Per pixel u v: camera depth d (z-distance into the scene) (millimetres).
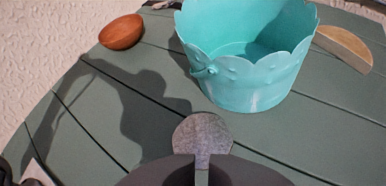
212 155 104
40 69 382
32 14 317
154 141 252
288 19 256
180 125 250
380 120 191
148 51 391
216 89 223
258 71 167
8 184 141
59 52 418
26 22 310
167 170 70
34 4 311
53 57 406
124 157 243
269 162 204
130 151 247
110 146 258
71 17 413
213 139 228
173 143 234
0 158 148
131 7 577
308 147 203
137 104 301
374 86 228
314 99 248
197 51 177
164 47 389
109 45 359
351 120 207
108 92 334
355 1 360
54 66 416
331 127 210
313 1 446
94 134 277
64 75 409
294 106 244
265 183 55
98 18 488
